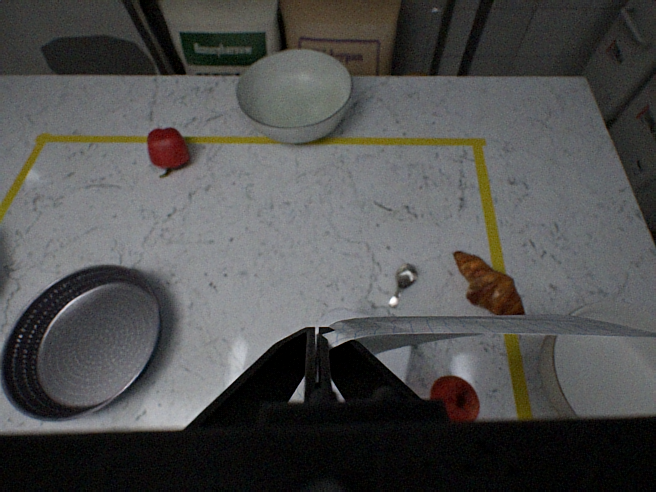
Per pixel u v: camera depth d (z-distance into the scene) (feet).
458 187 2.232
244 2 3.585
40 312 1.864
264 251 2.073
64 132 2.593
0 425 1.692
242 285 1.979
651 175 3.623
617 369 1.674
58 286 1.888
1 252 2.138
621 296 1.867
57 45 4.516
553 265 1.963
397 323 0.341
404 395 0.255
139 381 1.761
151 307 1.936
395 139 2.438
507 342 1.779
